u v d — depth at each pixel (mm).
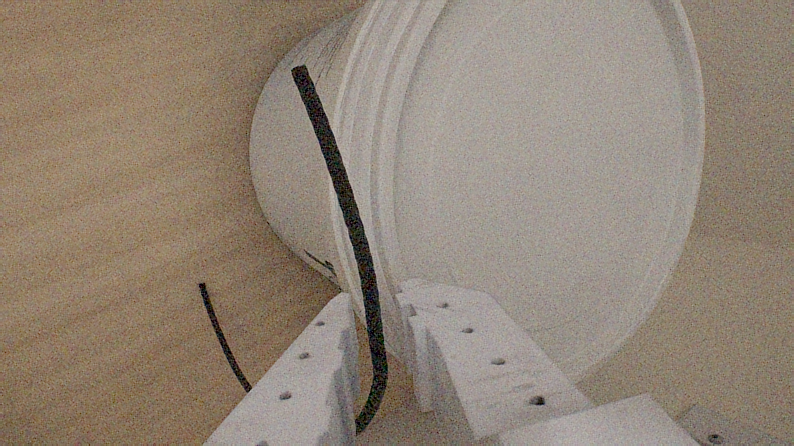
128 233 232
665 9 195
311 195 184
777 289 376
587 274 199
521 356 78
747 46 389
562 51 173
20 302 213
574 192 188
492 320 89
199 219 248
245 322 268
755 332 342
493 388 72
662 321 376
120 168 226
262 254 268
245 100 252
